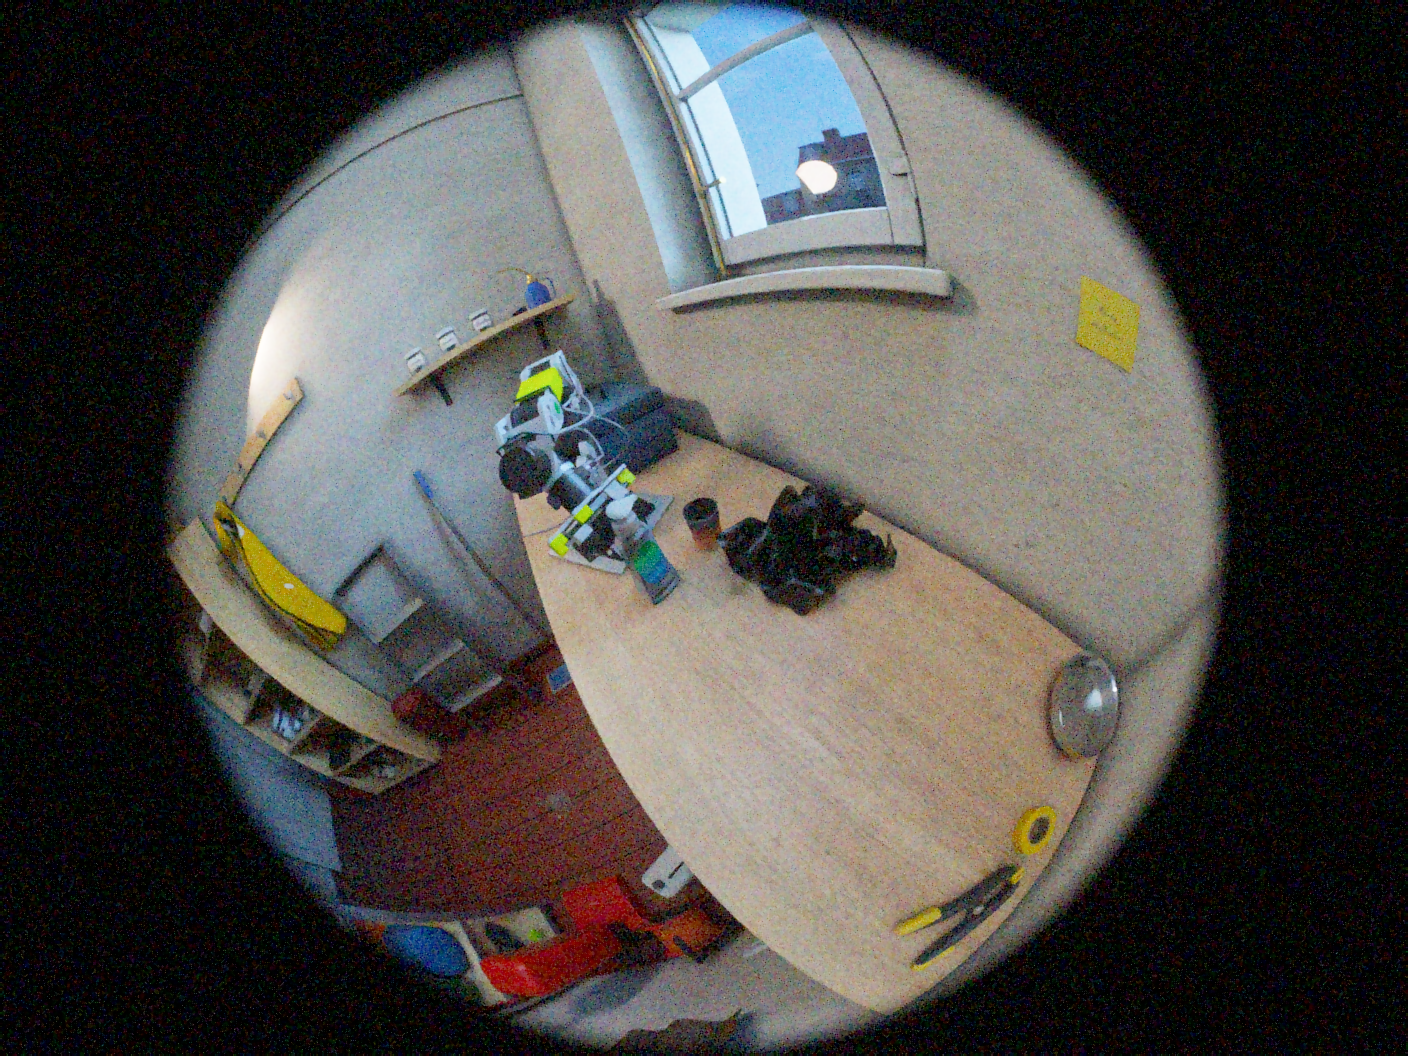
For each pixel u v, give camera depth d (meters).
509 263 0.623
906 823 0.161
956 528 0.358
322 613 0.563
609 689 0.374
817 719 0.286
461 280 0.560
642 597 0.481
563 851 0.686
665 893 0.448
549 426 0.350
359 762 0.734
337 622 0.626
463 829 0.701
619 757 0.300
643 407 0.697
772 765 0.261
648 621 0.445
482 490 0.964
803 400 0.490
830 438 0.492
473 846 0.636
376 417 0.591
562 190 0.502
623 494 0.422
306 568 0.517
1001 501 0.270
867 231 0.263
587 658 0.418
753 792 0.242
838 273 0.255
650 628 0.435
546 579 0.568
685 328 0.613
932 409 0.302
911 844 0.139
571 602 0.508
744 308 0.451
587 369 0.997
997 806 0.117
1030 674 0.202
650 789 0.265
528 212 0.536
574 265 0.751
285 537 0.416
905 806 0.176
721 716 0.318
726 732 0.302
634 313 0.728
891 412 0.361
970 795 0.147
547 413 0.352
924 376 0.285
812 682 0.320
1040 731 0.145
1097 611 0.149
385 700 0.899
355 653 0.754
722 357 0.586
